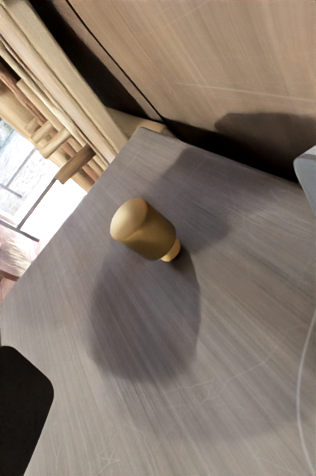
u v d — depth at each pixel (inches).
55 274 7.10
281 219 3.81
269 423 2.84
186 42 3.99
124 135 8.87
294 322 3.13
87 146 13.72
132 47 5.38
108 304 5.28
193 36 3.75
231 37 3.26
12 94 25.18
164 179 5.99
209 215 4.68
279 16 2.64
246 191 4.42
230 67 3.77
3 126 242.50
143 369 4.12
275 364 3.06
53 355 5.63
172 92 5.93
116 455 3.75
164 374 3.86
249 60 3.38
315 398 2.69
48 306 6.61
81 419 4.42
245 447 2.87
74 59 9.27
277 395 2.91
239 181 4.61
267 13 2.70
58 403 4.92
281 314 3.26
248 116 4.56
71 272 6.66
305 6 2.45
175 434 3.39
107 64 7.33
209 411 3.27
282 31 2.73
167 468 3.26
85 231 7.15
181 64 4.64
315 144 3.89
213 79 4.35
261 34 2.92
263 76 3.45
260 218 4.03
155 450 3.45
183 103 6.02
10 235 93.89
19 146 192.85
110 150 8.96
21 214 119.92
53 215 97.02
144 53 5.25
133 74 6.64
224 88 4.35
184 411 3.45
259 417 2.92
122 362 4.43
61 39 8.37
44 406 2.92
